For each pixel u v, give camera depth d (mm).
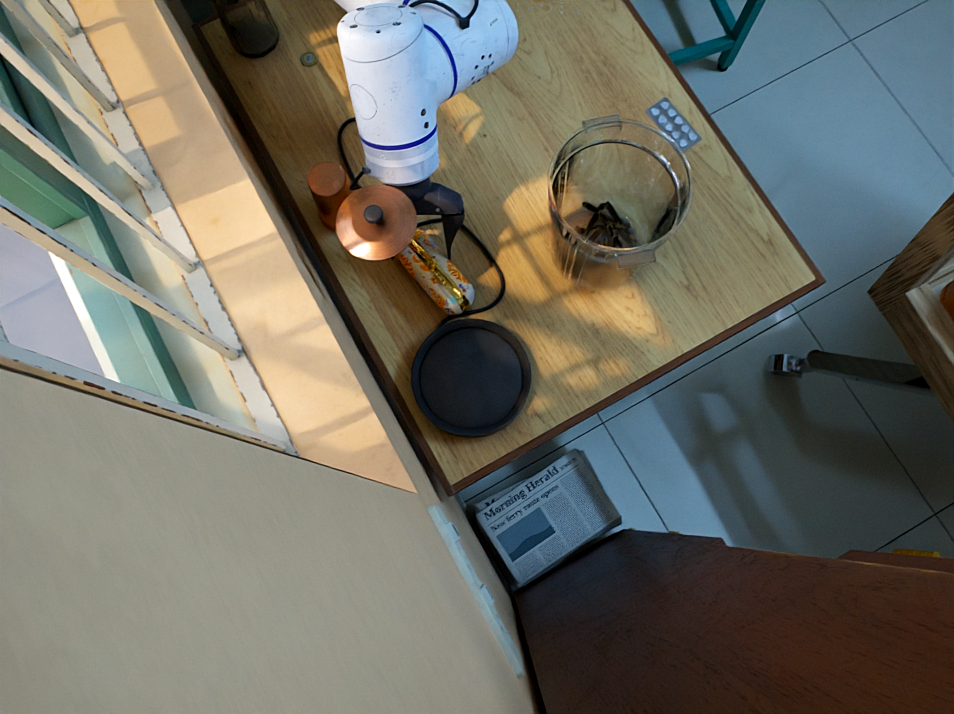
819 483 1756
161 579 121
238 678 129
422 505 692
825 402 1798
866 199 1910
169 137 797
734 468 1764
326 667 177
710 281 1077
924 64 1994
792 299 1071
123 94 808
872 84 1981
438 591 463
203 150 793
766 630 525
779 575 637
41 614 88
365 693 197
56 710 81
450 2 873
